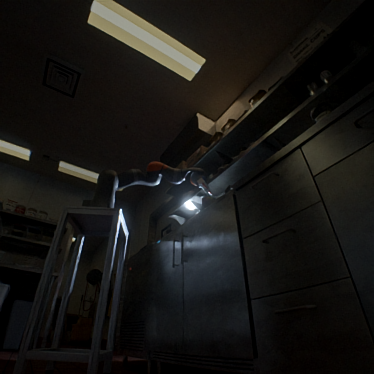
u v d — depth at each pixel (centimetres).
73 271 151.4
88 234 169.1
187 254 133.0
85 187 436.2
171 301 130.5
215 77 256.6
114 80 257.2
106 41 220.3
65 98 274.0
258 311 80.7
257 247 92.0
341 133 75.4
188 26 210.8
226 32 215.4
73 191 424.0
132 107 289.4
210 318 99.0
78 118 300.7
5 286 238.7
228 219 112.4
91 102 280.8
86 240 664.0
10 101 272.7
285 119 159.4
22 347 94.8
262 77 246.5
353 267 59.3
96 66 242.0
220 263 106.5
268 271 83.4
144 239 388.3
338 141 75.5
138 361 201.8
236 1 192.4
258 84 249.0
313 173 80.6
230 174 214.8
